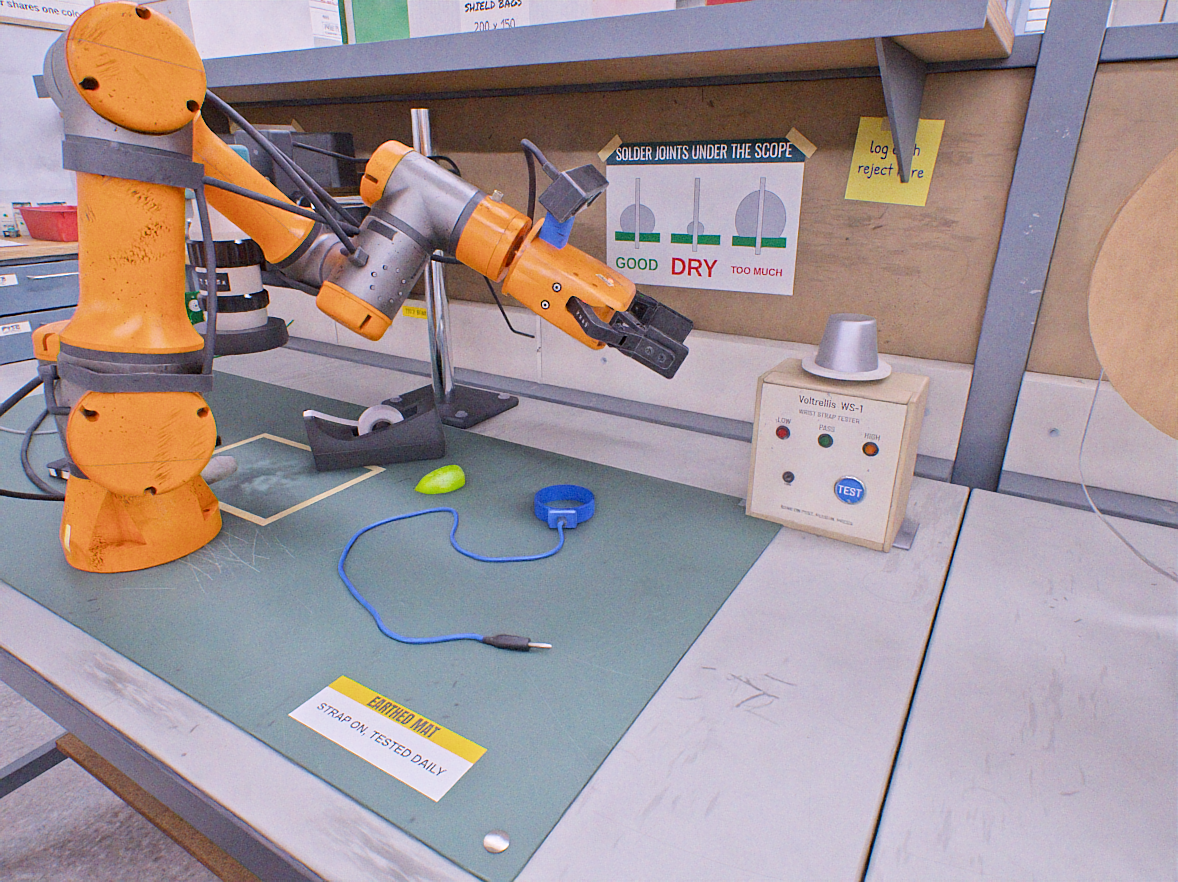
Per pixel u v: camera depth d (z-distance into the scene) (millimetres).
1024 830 399
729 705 487
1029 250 775
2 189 2826
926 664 529
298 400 1086
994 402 837
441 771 431
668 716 478
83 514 627
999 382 828
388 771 431
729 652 539
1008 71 756
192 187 508
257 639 549
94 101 451
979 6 518
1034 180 754
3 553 668
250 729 463
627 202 1024
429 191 606
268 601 596
